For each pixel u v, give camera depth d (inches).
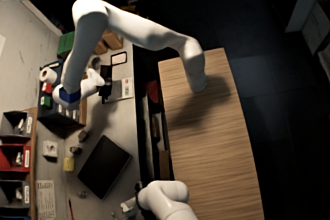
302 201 55.88
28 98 35.00
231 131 36.29
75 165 41.49
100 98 45.13
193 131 38.01
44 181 34.99
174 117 39.75
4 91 29.22
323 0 55.30
